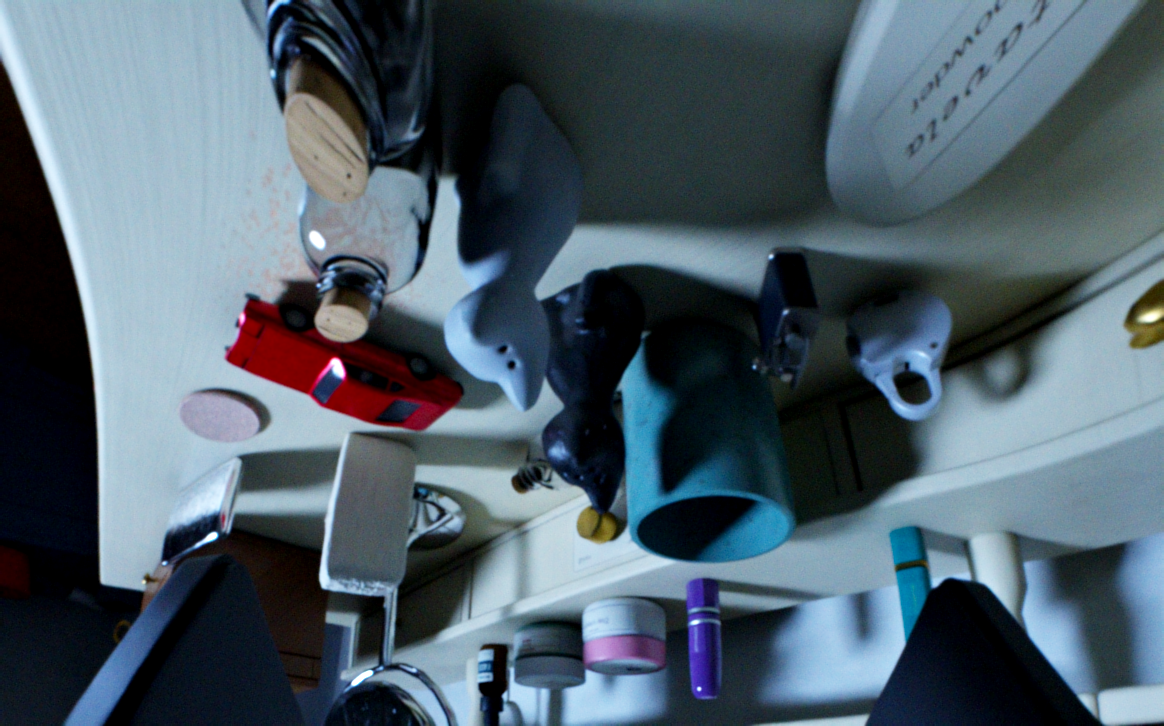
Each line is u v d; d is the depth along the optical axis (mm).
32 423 969
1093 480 193
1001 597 247
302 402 291
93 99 147
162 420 284
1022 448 198
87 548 1031
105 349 226
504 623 479
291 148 84
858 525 270
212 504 334
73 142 156
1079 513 218
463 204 154
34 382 976
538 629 467
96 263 187
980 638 51
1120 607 259
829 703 411
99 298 201
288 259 188
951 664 57
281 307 213
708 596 364
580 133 146
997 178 157
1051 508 216
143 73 141
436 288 213
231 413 285
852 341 208
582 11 125
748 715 464
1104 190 164
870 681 387
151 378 247
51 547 979
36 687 1271
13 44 141
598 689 593
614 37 129
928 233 171
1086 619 271
